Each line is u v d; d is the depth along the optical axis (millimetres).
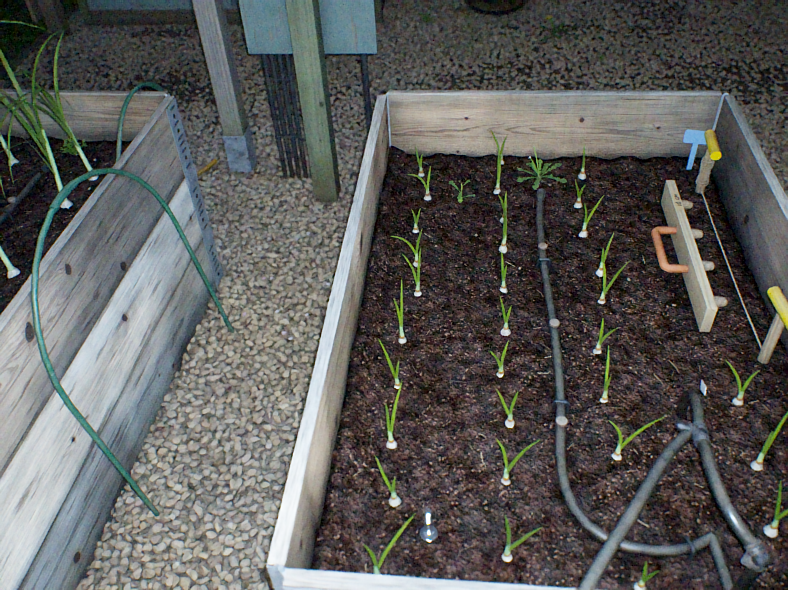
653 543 1012
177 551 1473
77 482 1405
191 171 1849
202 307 1979
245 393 1780
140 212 1601
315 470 1006
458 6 3525
